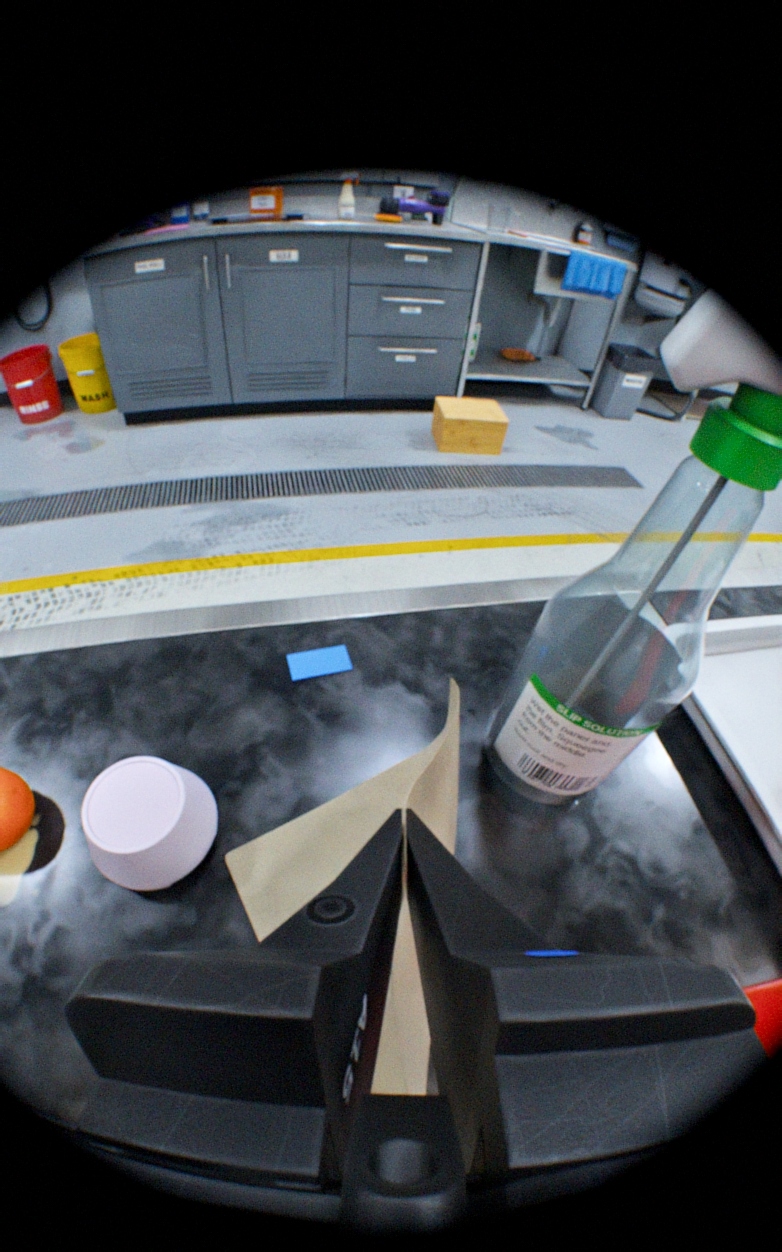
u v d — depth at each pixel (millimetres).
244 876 254
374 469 2099
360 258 1828
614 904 257
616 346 2555
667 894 262
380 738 313
